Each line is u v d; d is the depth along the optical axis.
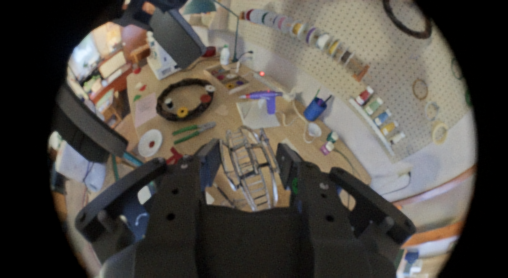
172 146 0.340
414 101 0.182
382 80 0.257
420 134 0.208
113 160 0.301
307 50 0.393
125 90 1.124
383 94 0.286
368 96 0.317
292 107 0.581
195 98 0.463
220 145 0.084
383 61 0.206
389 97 0.271
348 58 0.252
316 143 0.517
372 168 0.528
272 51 0.497
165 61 0.396
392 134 0.335
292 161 0.068
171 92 0.447
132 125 0.592
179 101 0.436
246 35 0.495
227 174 0.076
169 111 0.404
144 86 0.420
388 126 0.308
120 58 0.645
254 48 0.557
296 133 0.510
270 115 0.507
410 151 0.280
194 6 0.163
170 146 0.350
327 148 0.472
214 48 0.626
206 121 0.428
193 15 0.423
